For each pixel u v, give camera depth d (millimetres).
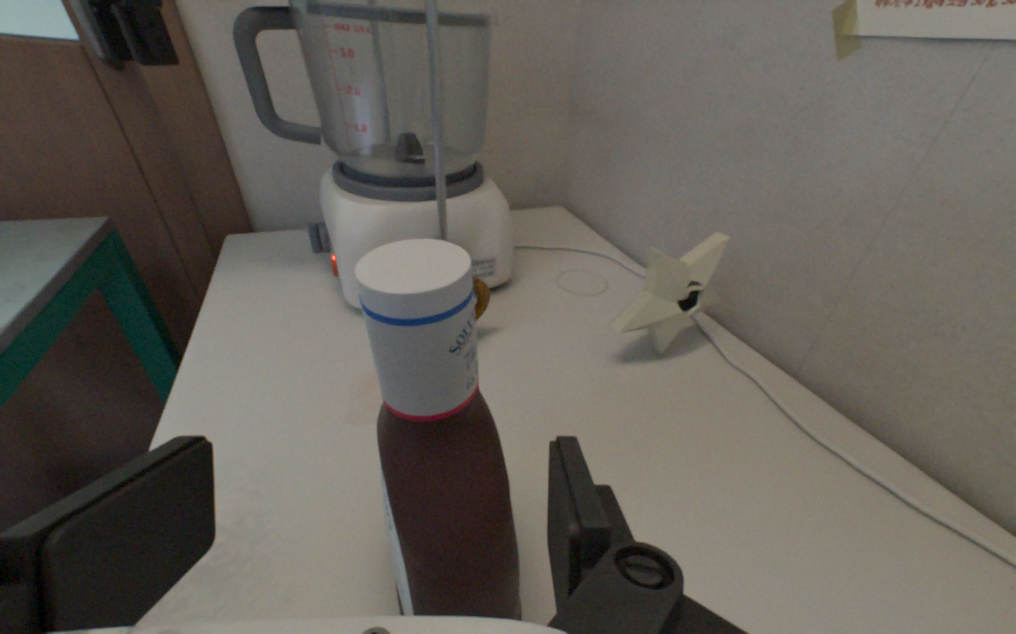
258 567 293
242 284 579
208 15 601
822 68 420
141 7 373
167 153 752
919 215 370
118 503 90
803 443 400
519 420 403
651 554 77
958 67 340
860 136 399
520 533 316
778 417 424
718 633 68
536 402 423
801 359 480
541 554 305
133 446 1011
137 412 972
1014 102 318
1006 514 357
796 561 313
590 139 787
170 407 402
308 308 540
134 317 688
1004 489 355
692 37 549
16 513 1001
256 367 449
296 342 484
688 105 568
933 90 353
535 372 460
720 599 289
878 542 329
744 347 514
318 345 481
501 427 395
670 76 590
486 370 459
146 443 1018
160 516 101
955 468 379
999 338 341
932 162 358
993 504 363
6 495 972
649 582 70
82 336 856
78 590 84
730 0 496
